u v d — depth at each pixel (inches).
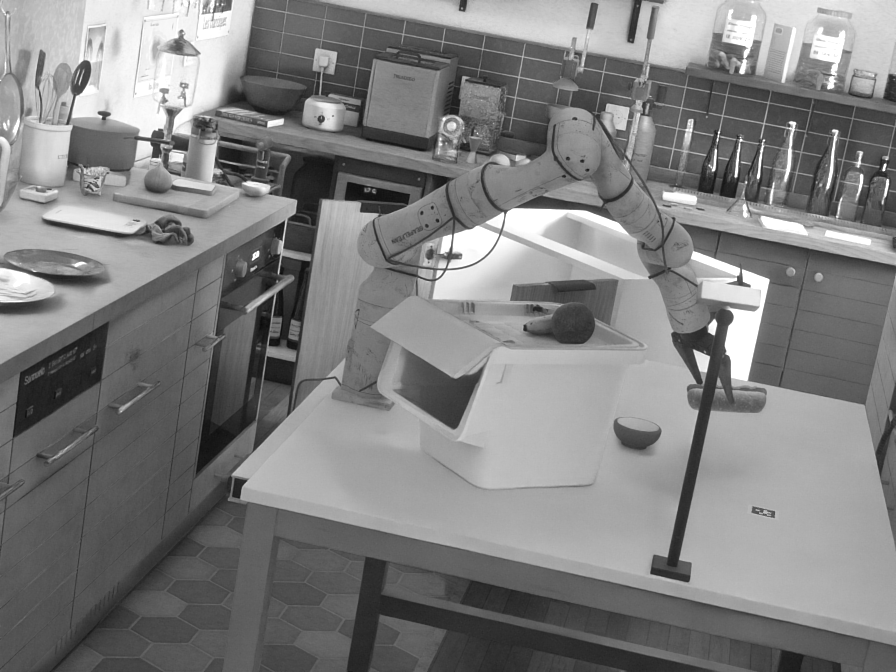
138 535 168.08
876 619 106.71
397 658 173.79
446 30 260.92
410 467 119.29
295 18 264.52
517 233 202.25
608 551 110.20
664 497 122.21
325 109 250.77
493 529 110.53
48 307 139.69
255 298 185.47
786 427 144.81
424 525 109.17
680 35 255.40
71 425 143.13
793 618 106.26
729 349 200.51
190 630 172.02
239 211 188.08
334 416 127.30
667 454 132.03
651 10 238.01
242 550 111.74
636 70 257.28
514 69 260.37
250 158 269.80
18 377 129.65
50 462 135.40
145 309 155.92
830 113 253.73
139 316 154.66
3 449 129.66
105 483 154.92
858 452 141.25
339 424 125.71
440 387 123.62
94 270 150.64
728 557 112.80
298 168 268.80
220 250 172.72
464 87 254.36
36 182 183.06
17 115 186.65
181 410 173.76
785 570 112.26
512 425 116.38
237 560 190.63
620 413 140.54
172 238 170.42
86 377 144.31
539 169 120.21
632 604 108.18
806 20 251.87
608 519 115.92
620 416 139.72
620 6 256.03
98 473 152.44
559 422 118.30
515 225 217.64
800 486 129.93
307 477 113.97
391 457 120.63
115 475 157.25
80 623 164.31
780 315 238.80
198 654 167.30
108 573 161.19
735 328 200.06
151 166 217.72
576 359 116.18
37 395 134.21
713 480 127.79
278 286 192.58
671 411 143.62
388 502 112.03
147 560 181.93
